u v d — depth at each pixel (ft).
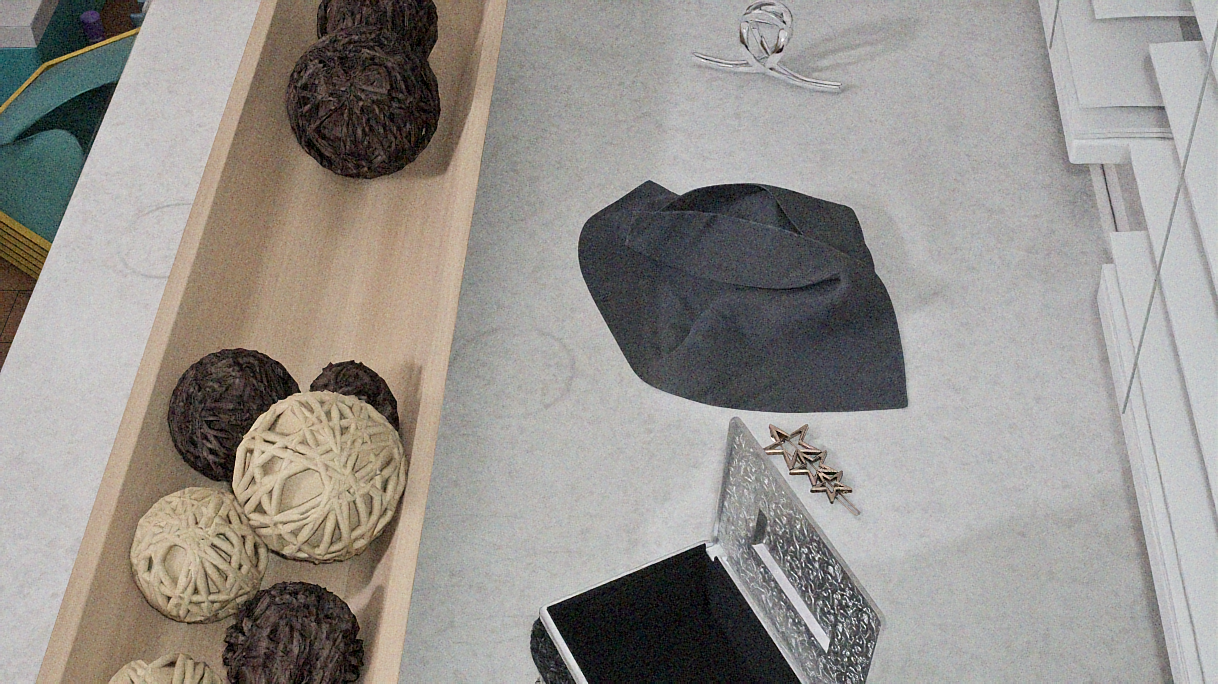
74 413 3.378
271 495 2.859
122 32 7.698
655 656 2.843
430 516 3.169
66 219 3.784
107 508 2.929
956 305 3.503
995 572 3.037
